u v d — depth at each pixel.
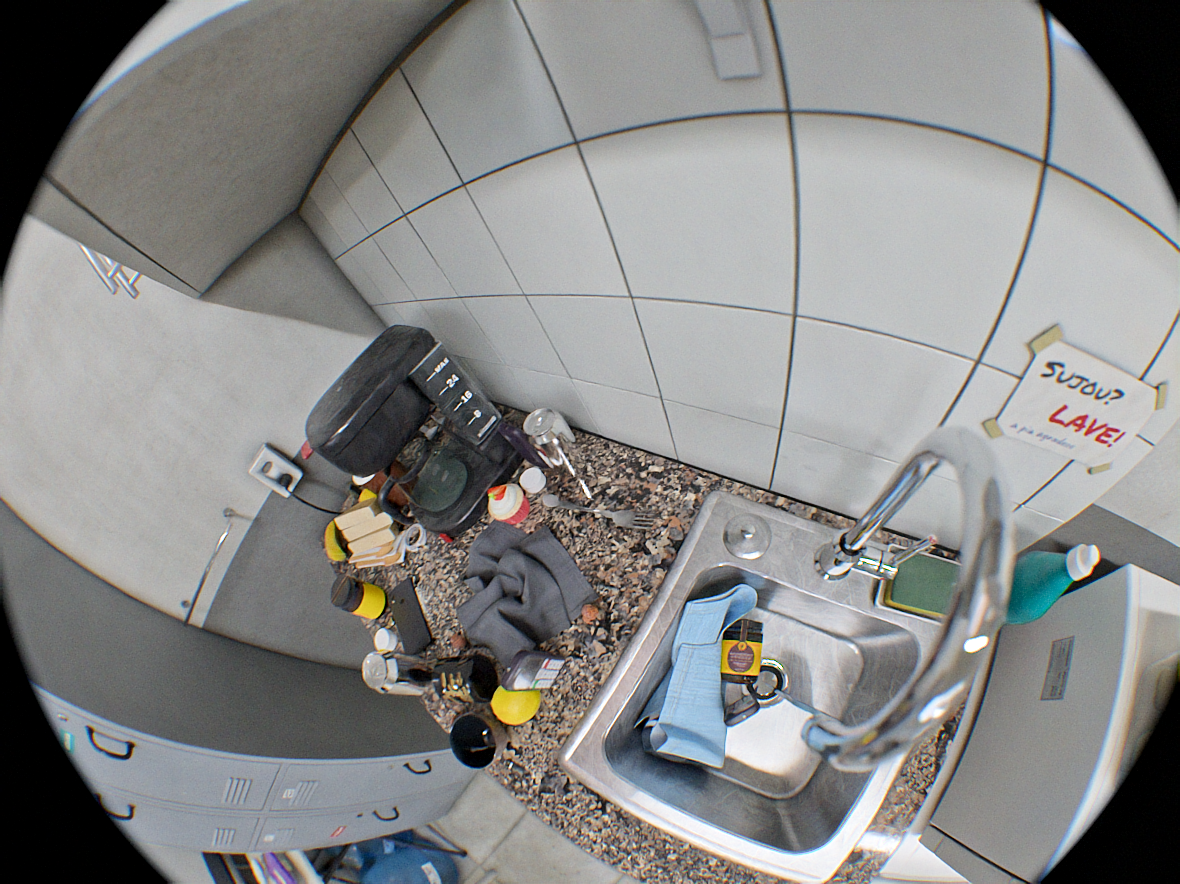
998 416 0.167
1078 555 0.104
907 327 0.181
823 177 0.141
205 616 0.445
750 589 0.468
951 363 0.173
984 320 0.134
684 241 0.235
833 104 0.102
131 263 0.086
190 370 0.389
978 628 0.062
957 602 0.074
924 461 0.160
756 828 0.232
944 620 0.077
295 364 0.600
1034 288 0.092
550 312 0.399
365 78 0.162
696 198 0.199
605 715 0.357
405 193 0.320
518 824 0.794
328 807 0.398
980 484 0.086
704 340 0.311
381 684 0.335
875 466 0.305
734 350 0.301
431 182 0.290
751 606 0.447
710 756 0.355
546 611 0.462
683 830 0.237
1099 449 0.093
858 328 0.211
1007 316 0.118
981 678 0.221
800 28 0.073
